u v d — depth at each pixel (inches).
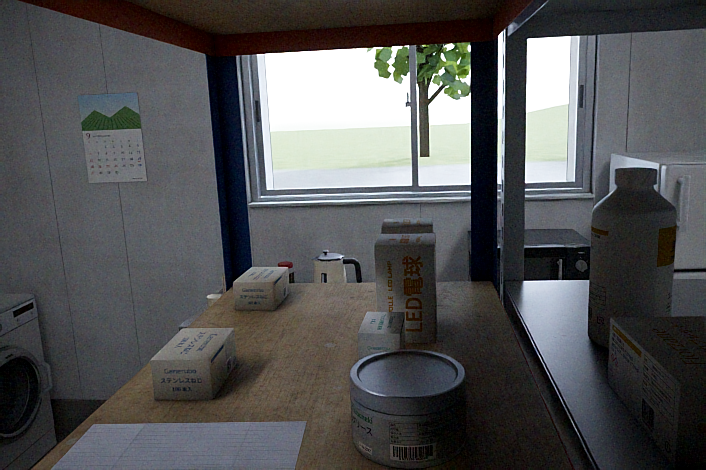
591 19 35.83
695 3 34.28
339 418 22.37
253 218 115.87
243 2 28.42
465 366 26.49
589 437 20.35
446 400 18.79
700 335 21.50
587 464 19.52
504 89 36.10
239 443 20.91
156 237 118.90
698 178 79.90
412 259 28.62
